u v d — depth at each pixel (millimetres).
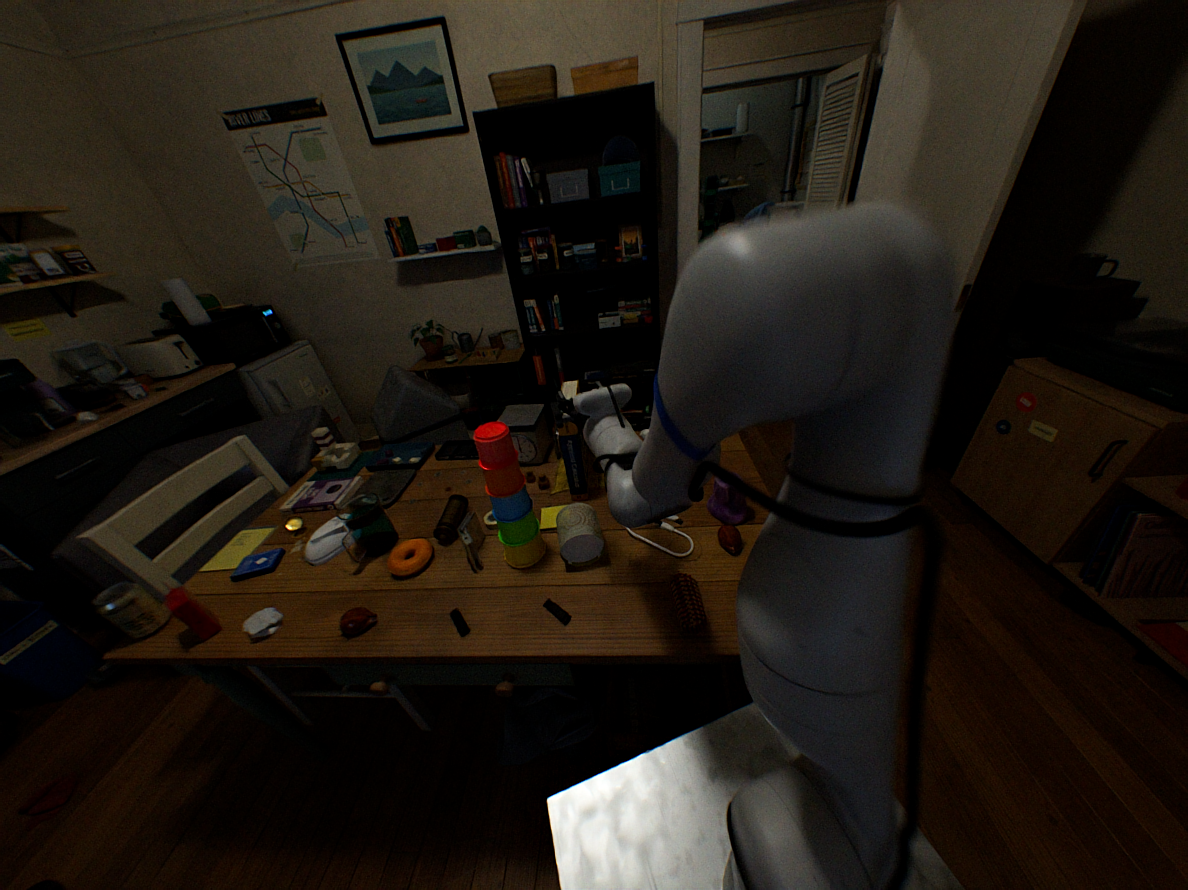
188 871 1034
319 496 1150
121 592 781
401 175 2073
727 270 144
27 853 1106
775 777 324
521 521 806
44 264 1645
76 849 1100
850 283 138
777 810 296
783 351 137
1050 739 1055
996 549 1566
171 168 2114
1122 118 1457
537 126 1891
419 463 1243
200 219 2247
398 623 778
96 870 1057
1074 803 950
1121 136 1463
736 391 158
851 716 204
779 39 2739
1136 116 1418
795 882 265
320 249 2300
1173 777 968
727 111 3711
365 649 739
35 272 1667
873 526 160
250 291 2465
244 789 1175
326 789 1151
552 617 750
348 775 1174
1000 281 1971
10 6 1710
